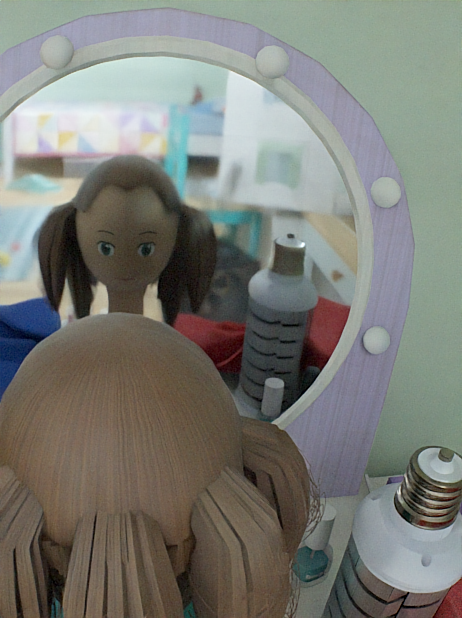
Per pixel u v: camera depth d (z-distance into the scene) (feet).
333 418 1.552
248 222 1.250
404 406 1.774
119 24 1.010
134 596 0.567
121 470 0.604
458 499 0.891
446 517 0.904
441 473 0.899
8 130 1.071
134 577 0.570
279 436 0.826
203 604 0.662
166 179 1.177
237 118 1.138
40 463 0.613
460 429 1.871
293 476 0.779
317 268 1.329
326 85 1.130
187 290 1.305
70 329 0.710
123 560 0.578
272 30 1.194
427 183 1.428
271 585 0.667
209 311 1.339
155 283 1.285
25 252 1.201
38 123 1.076
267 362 1.430
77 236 1.204
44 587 0.623
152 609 0.584
